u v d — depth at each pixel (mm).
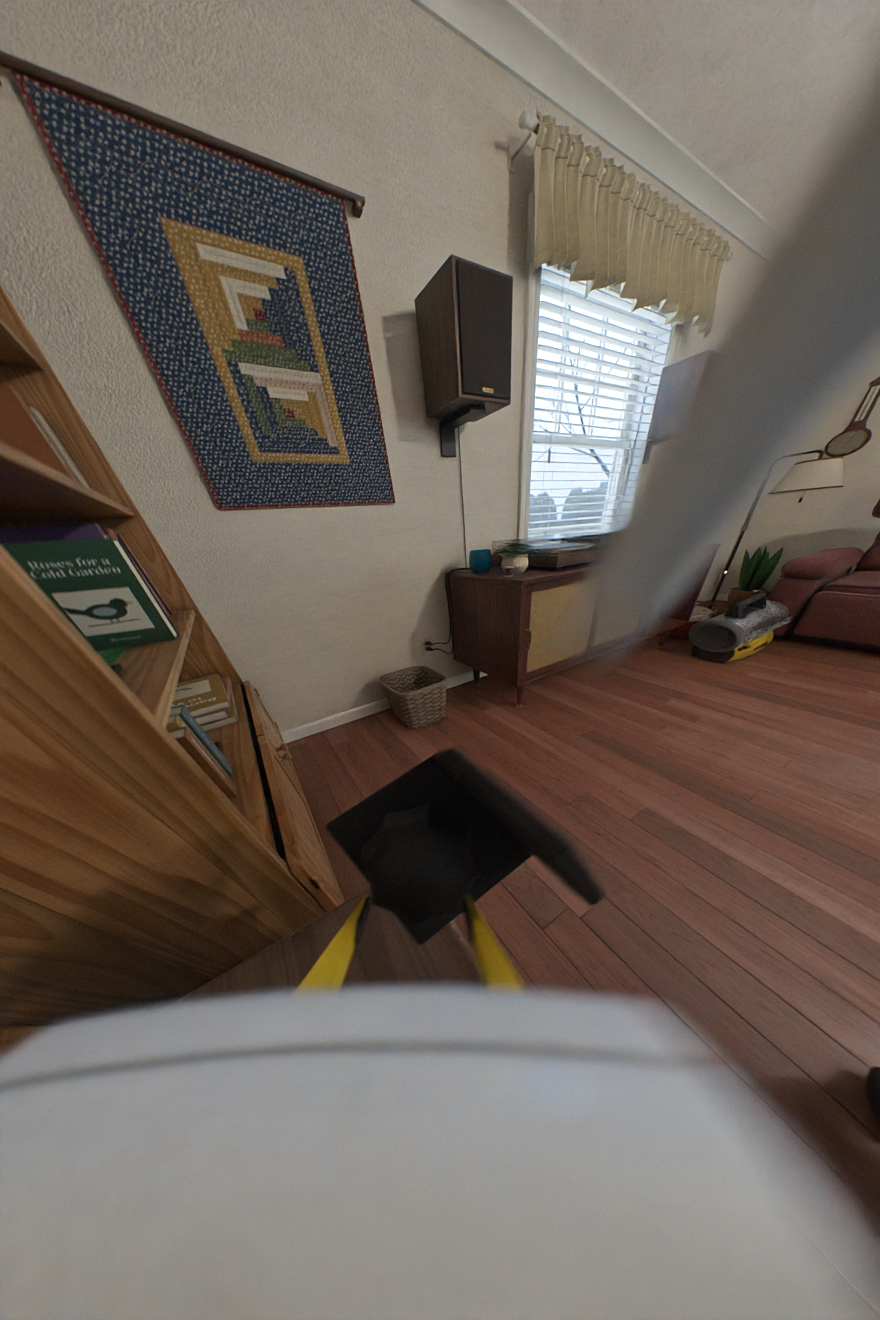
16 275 602
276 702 1272
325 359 867
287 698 1288
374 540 1172
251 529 969
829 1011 530
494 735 1306
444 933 263
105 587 518
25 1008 329
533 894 733
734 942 623
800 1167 407
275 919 473
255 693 1095
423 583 1361
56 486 409
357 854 215
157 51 573
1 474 337
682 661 1814
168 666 456
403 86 728
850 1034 505
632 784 1011
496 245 950
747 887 712
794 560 1761
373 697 1511
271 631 1136
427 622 1467
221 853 365
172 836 323
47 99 540
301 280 779
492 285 812
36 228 591
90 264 635
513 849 219
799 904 674
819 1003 539
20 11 505
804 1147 420
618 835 853
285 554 1046
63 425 656
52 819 261
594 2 733
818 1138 425
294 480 958
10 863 260
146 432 773
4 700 213
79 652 221
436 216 856
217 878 379
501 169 878
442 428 1101
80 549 484
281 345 812
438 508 1239
